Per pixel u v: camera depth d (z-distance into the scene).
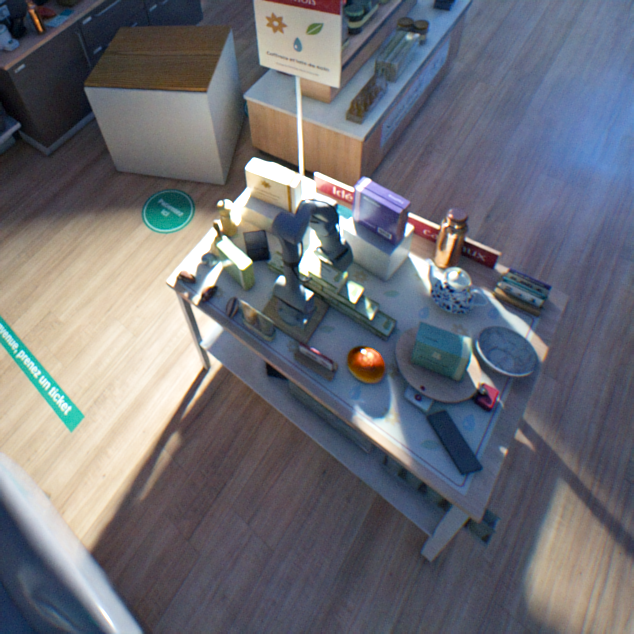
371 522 1.729
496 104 2.953
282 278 1.531
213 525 1.836
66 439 2.189
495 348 1.364
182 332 2.414
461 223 1.416
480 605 1.525
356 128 2.433
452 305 1.431
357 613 1.579
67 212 3.210
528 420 1.824
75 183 3.392
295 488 1.854
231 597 1.681
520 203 2.454
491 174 2.615
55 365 2.458
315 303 1.576
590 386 1.851
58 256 2.961
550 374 1.910
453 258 1.514
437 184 2.655
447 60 3.084
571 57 3.073
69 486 2.051
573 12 3.367
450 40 2.972
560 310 1.397
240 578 1.710
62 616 1.252
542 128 2.745
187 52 2.863
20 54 3.142
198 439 2.056
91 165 3.486
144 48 3.019
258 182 1.769
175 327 2.442
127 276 2.732
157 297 2.589
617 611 1.448
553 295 1.430
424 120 3.005
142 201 3.112
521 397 1.274
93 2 3.433
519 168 2.599
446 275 1.441
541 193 2.465
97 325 2.560
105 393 2.293
